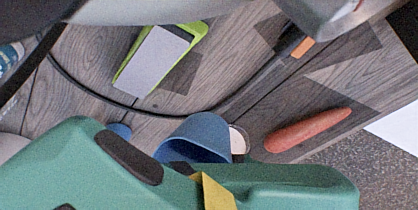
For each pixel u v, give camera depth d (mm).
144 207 112
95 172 115
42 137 121
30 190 119
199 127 298
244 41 462
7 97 212
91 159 116
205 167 235
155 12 94
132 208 113
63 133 118
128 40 497
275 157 664
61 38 519
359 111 527
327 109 535
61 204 118
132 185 113
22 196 119
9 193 120
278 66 485
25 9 51
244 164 242
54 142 118
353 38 430
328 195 178
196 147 368
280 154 653
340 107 512
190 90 557
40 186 118
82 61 549
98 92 604
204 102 575
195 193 129
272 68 490
